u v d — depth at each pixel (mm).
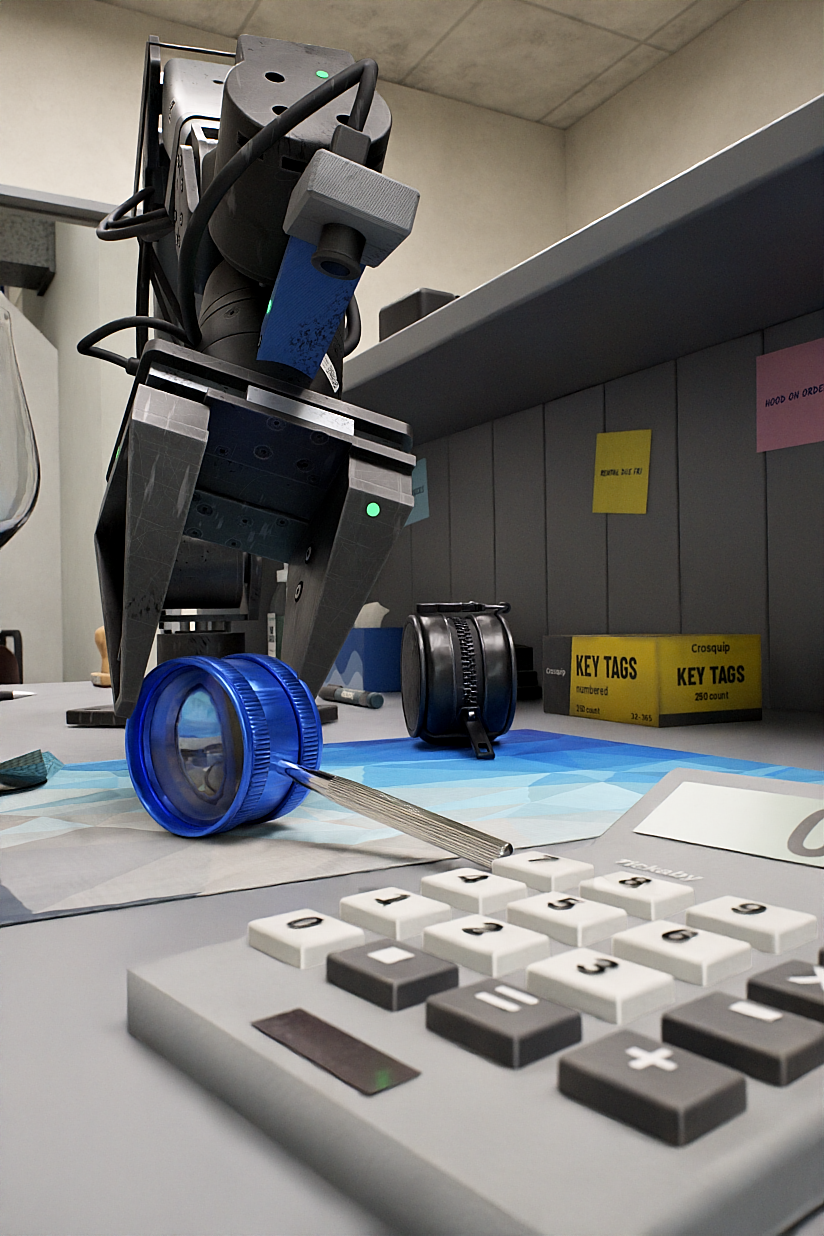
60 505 6260
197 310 676
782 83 3013
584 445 982
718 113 3237
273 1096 137
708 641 672
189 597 696
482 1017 138
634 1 3120
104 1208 122
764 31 3069
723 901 189
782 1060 125
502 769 476
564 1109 121
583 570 986
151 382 342
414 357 857
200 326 403
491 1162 110
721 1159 109
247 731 312
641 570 913
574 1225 98
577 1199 103
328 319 364
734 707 680
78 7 3045
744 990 156
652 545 899
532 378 936
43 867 294
